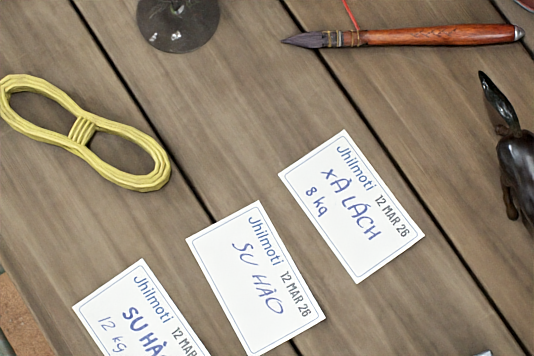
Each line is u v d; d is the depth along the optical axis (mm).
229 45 804
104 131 785
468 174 781
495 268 764
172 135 787
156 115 790
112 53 802
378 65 801
